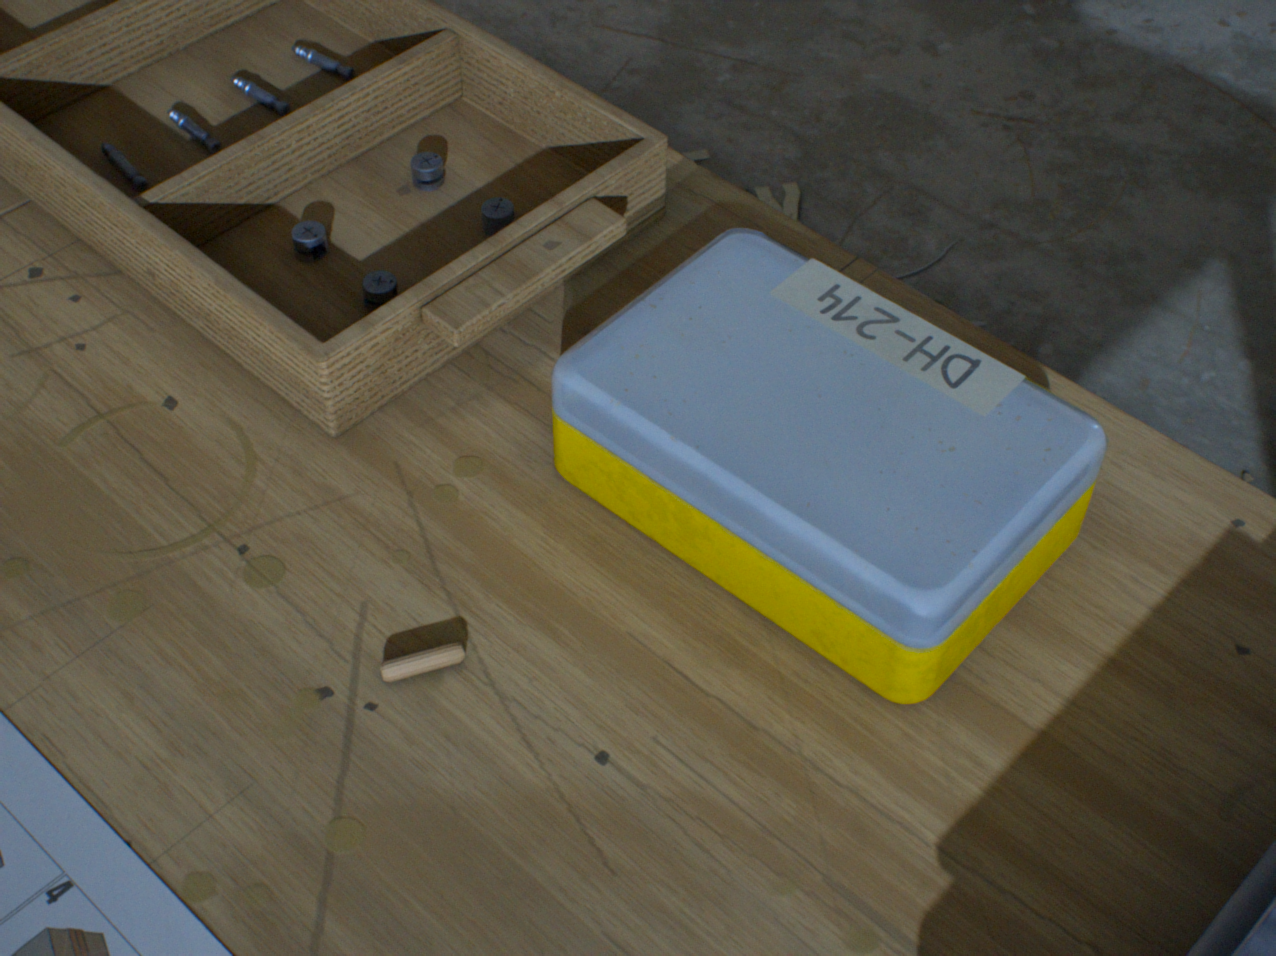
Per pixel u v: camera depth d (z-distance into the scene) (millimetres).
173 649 599
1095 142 2123
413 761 568
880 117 2154
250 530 636
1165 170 2086
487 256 679
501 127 801
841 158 2095
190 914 529
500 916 531
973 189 2057
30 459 659
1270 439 1777
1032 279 1946
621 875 541
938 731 579
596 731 577
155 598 614
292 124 741
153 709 581
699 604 615
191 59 835
